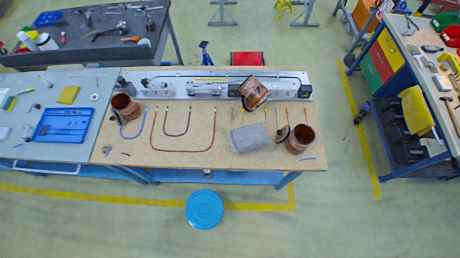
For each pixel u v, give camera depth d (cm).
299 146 86.2
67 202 172.1
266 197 169.3
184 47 259.0
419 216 153.6
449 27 137.5
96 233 159.6
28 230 160.4
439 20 151.0
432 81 123.4
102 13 155.2
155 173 164.5
